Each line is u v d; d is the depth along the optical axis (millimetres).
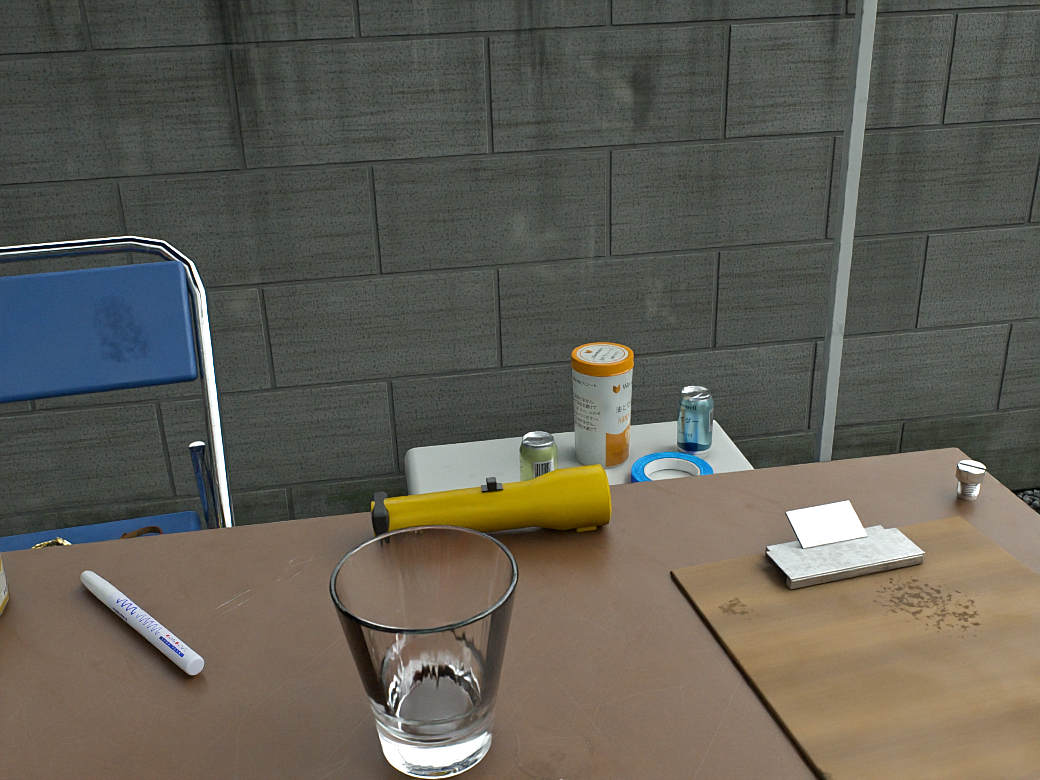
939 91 1790
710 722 570
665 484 816
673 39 1681
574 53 1664
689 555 722
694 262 1841
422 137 1677
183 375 1208
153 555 745
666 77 1703
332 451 1870
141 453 1812
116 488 1830
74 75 1557
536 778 536
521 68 1660
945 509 768
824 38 1721
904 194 1855
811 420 2011
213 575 718
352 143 1663
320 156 1663
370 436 1871
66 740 573
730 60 1710
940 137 1823
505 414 1898
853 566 680
